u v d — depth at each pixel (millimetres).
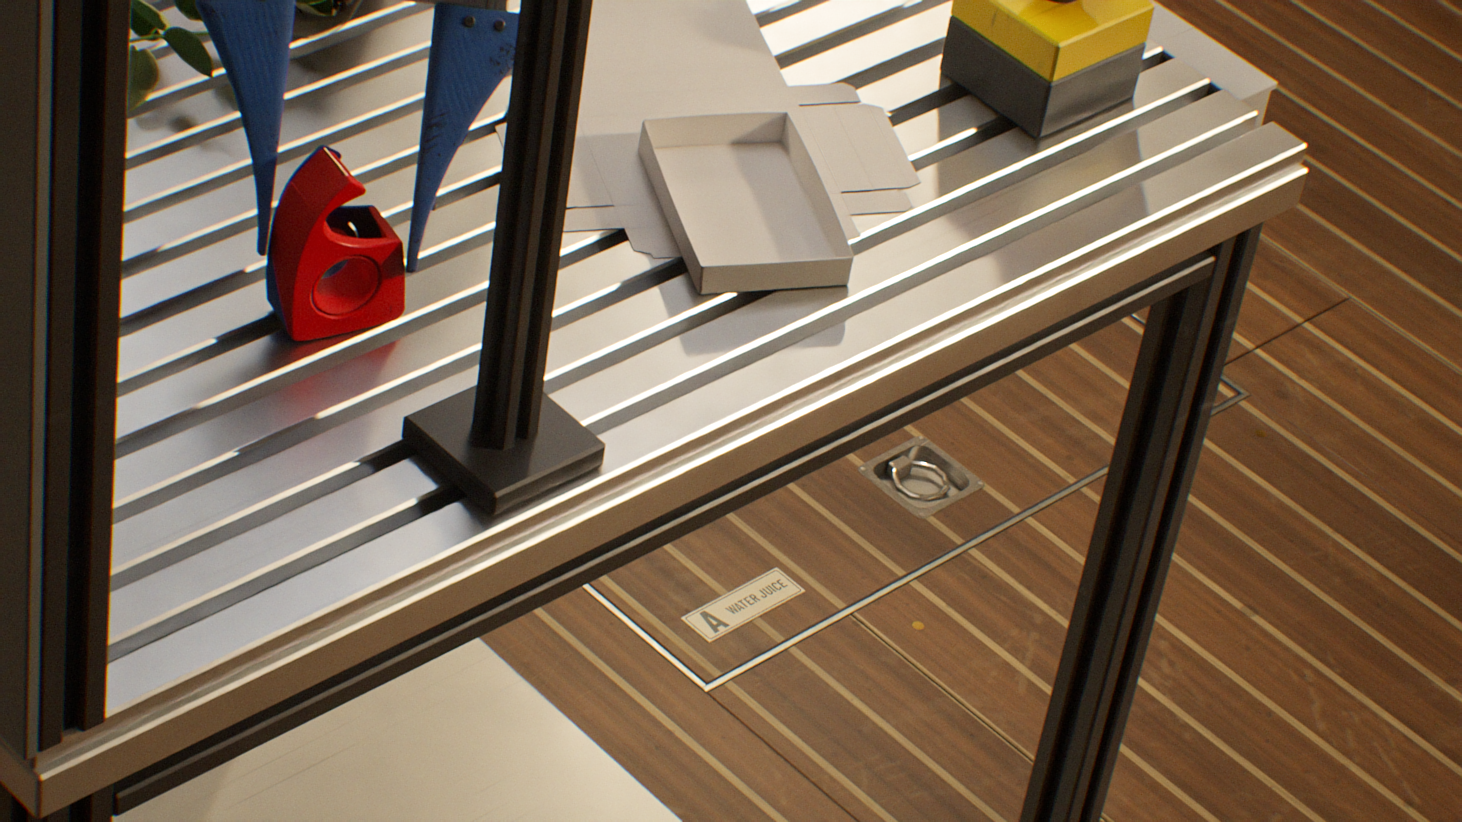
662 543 1587
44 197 1196
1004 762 2726
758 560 2864
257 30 1532
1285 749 2776
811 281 1633
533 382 1493
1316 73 3505
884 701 2760
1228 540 2956
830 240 1659
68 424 1265
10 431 1266
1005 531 2929
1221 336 1838
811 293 1633
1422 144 3435
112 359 1263
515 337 1468
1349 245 3294
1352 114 3458
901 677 2782
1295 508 2998
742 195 1679
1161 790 2725
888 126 1740
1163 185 1733
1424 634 2899
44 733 1350
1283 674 2841
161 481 1481
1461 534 3000
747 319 1612
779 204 1678
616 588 2818
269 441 1511
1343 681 2844
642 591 2819
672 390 1575
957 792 2695
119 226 1228
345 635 1446
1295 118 3441
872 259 1658
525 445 1508
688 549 2863
